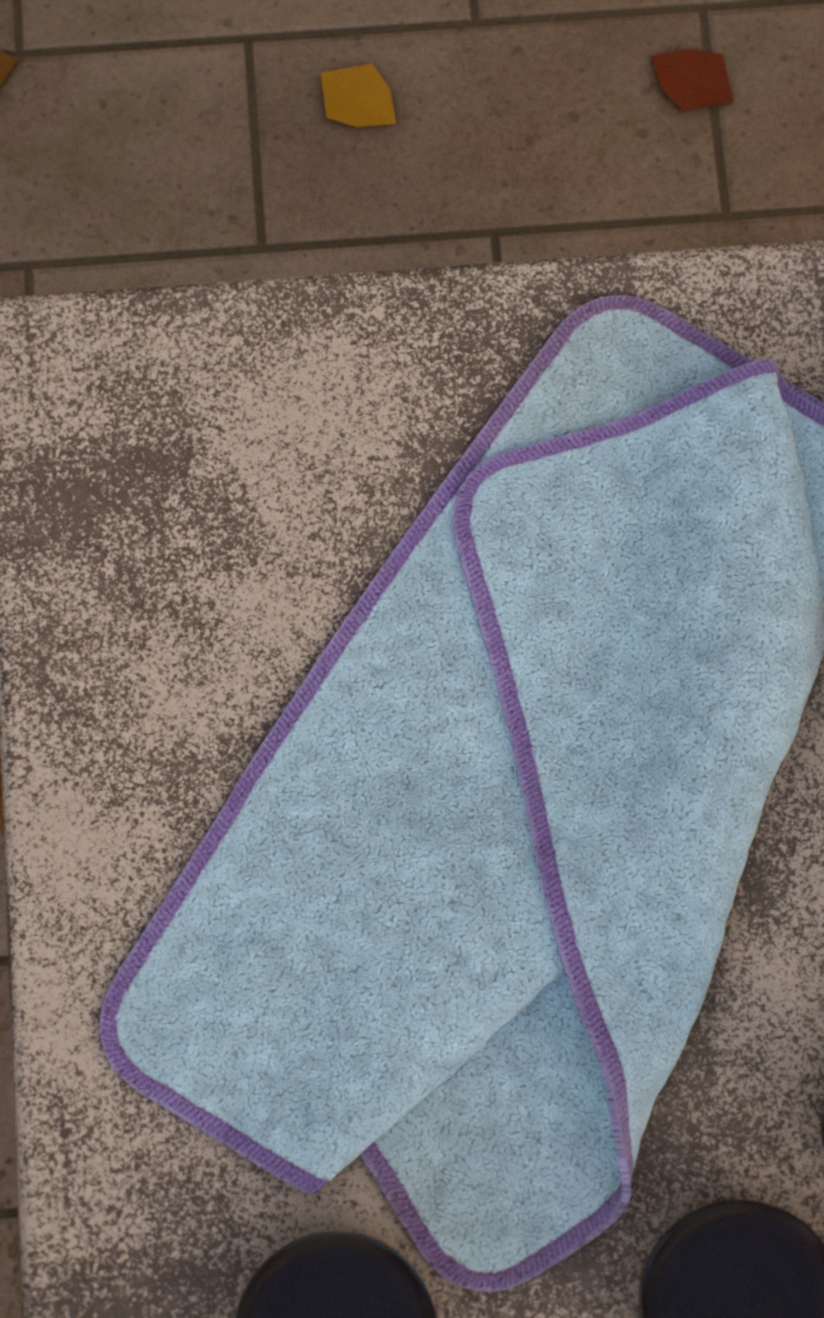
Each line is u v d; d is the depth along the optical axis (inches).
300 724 27.71
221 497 28.42
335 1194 26.63
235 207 67.29
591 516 28.20
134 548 28.28
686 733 27.01
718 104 67.75
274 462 28.52
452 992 26.54
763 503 27.66
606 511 28.20
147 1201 26.61
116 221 67.18
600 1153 26.63
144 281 66.79
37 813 27.57
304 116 67.91
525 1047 26.91
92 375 28.75
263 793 27.48
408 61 68.30
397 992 26.63
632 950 26.60
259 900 27.17
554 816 27.13
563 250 67.04
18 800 27.60
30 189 67.39
